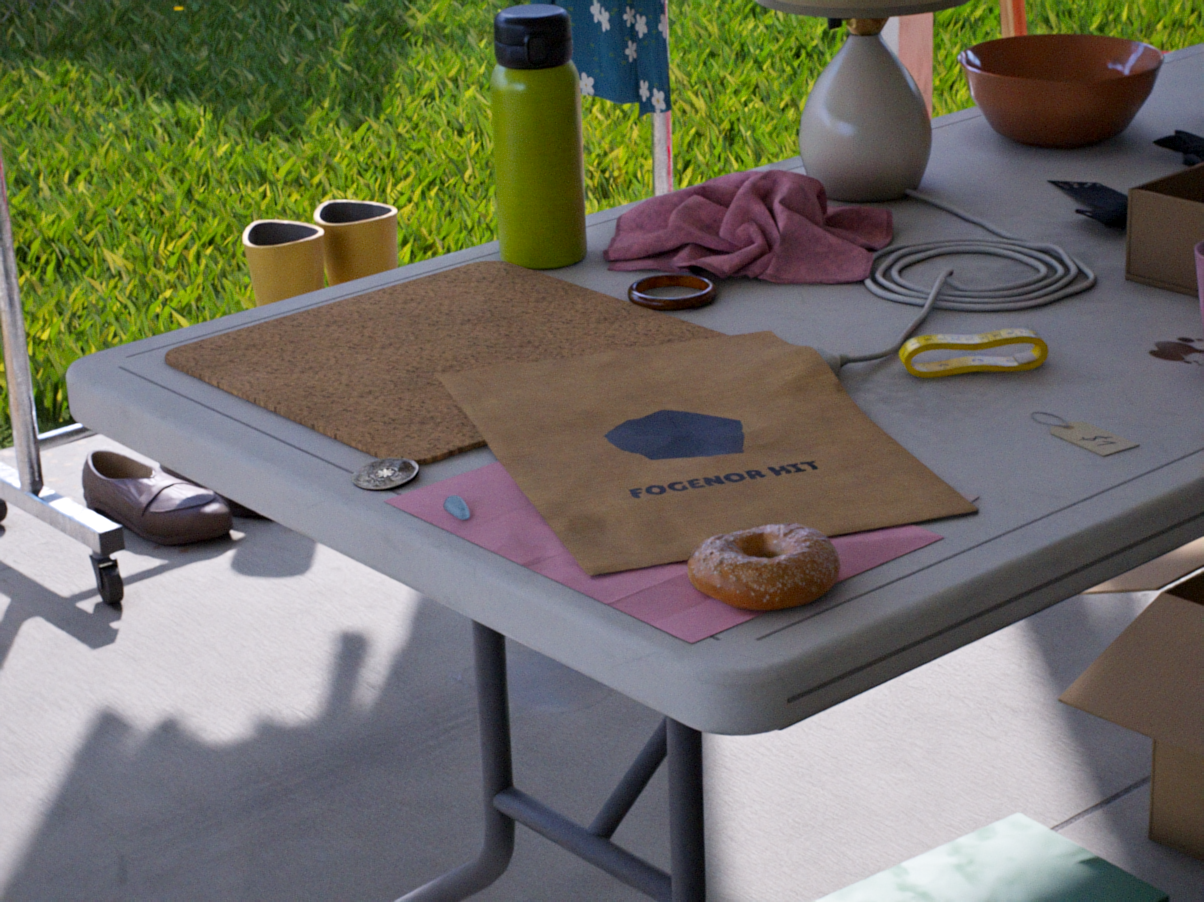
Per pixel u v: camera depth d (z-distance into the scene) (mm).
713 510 1652
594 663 1522
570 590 1553
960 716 2965
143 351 1985
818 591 1515
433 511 1671
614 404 1828
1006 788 2808
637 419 1805
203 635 3239
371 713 3027
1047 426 1770
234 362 1940
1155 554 1658
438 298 2063
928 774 2843
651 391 1849
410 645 3191
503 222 2136
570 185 2118
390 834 2766
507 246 2140
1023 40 2518
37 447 3415
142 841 2772
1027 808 2766
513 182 2113
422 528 1648
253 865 2717
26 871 2723
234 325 2034
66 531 3360
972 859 2443
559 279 2096
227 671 3143
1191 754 2623
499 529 1640
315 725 3004
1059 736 2912
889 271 2098
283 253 3637
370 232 3727
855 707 2995
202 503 3496
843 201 2286
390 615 3273
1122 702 2479
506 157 2109
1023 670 3066
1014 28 4475
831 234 2102
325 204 3803
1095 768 2841
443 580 1623
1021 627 3173
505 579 1576
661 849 2716
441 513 1667
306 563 3432
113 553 3308
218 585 3377
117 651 3206
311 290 3668
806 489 1678
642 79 3807
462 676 3107
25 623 3292
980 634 1560
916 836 2721
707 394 1843
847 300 2035
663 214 2193
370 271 3749
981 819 2748
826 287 2067
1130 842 2693
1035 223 2205
